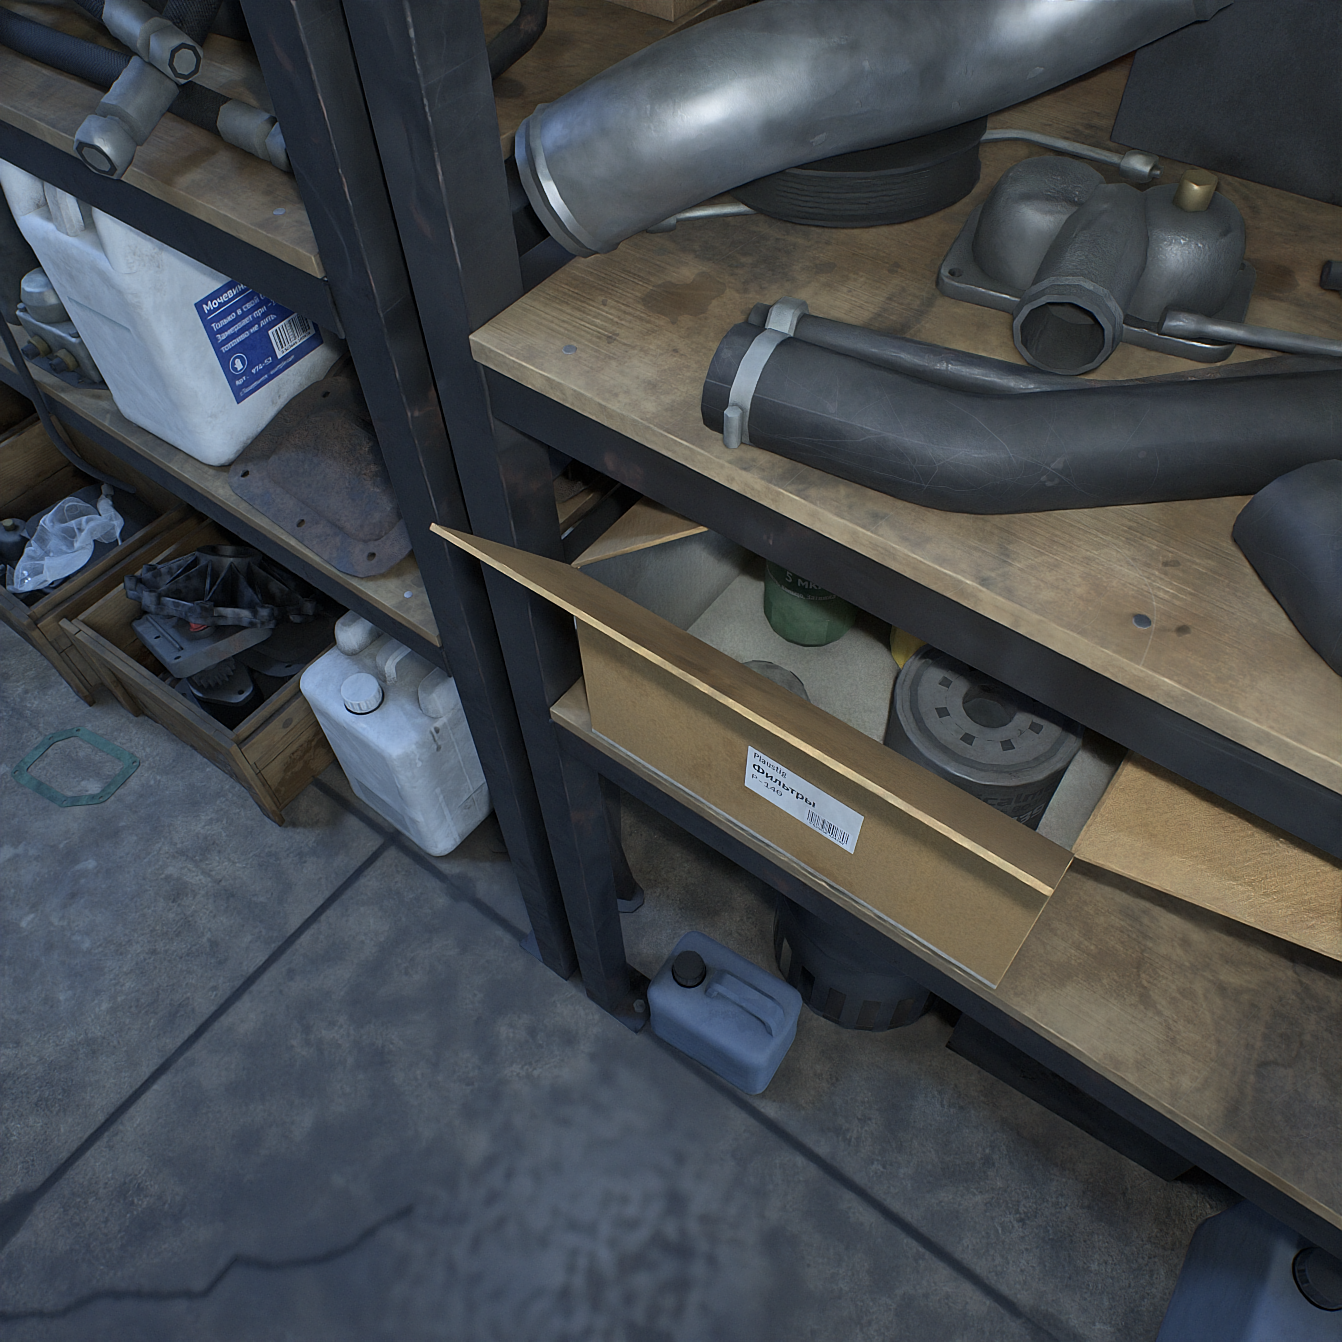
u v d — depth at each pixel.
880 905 0.857
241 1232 1.503
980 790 0.755
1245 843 0.635
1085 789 0.926
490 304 0.673
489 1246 1.486
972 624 0.568
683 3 0.915
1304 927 0.590
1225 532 0.556
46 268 1.083
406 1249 1.486
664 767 0.935
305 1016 1.682
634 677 0.856
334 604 1.958
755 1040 1.492
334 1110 1.597
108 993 1.711
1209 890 0.619
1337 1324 1.126
